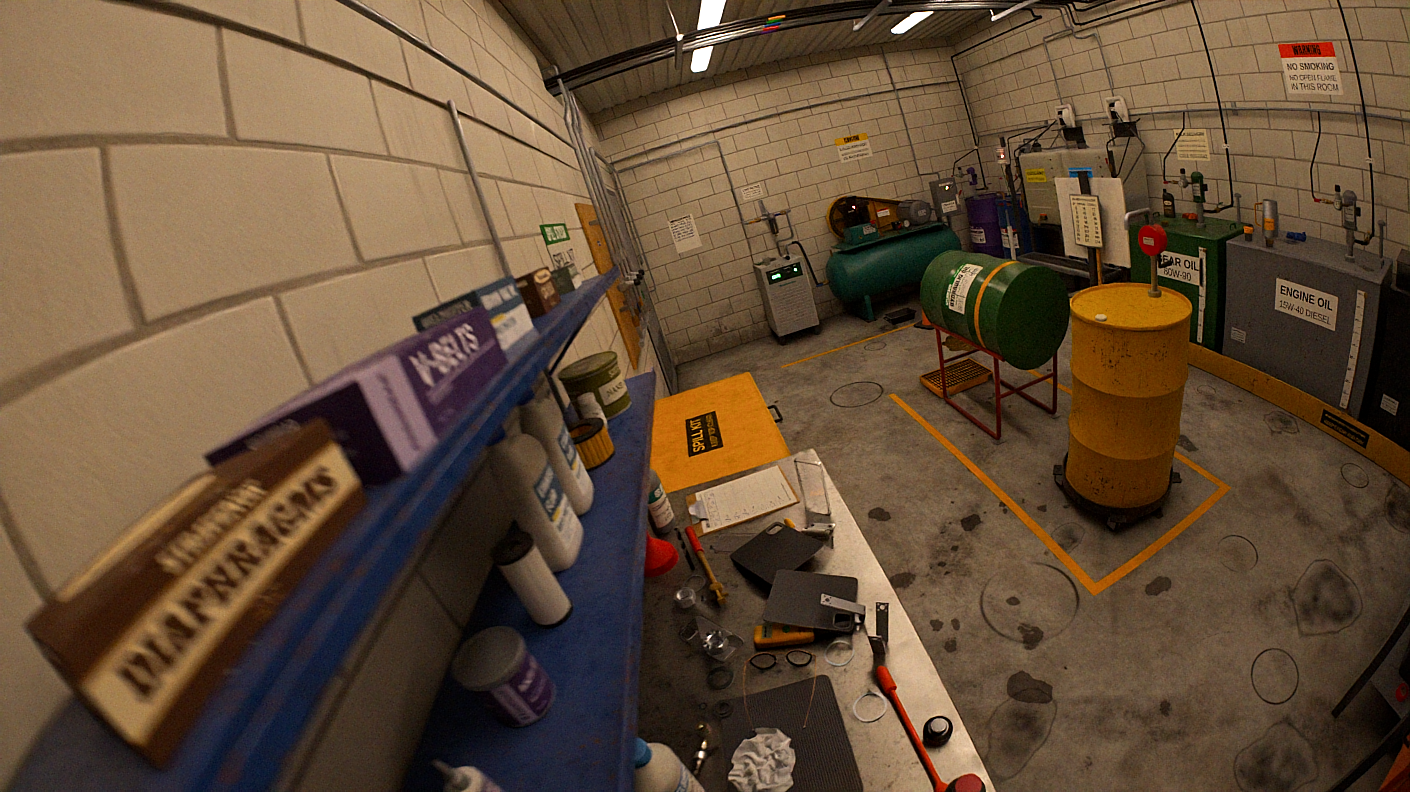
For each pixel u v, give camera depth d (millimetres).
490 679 376
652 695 834
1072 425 1710
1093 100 2905
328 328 521
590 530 734
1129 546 1396
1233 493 1198
